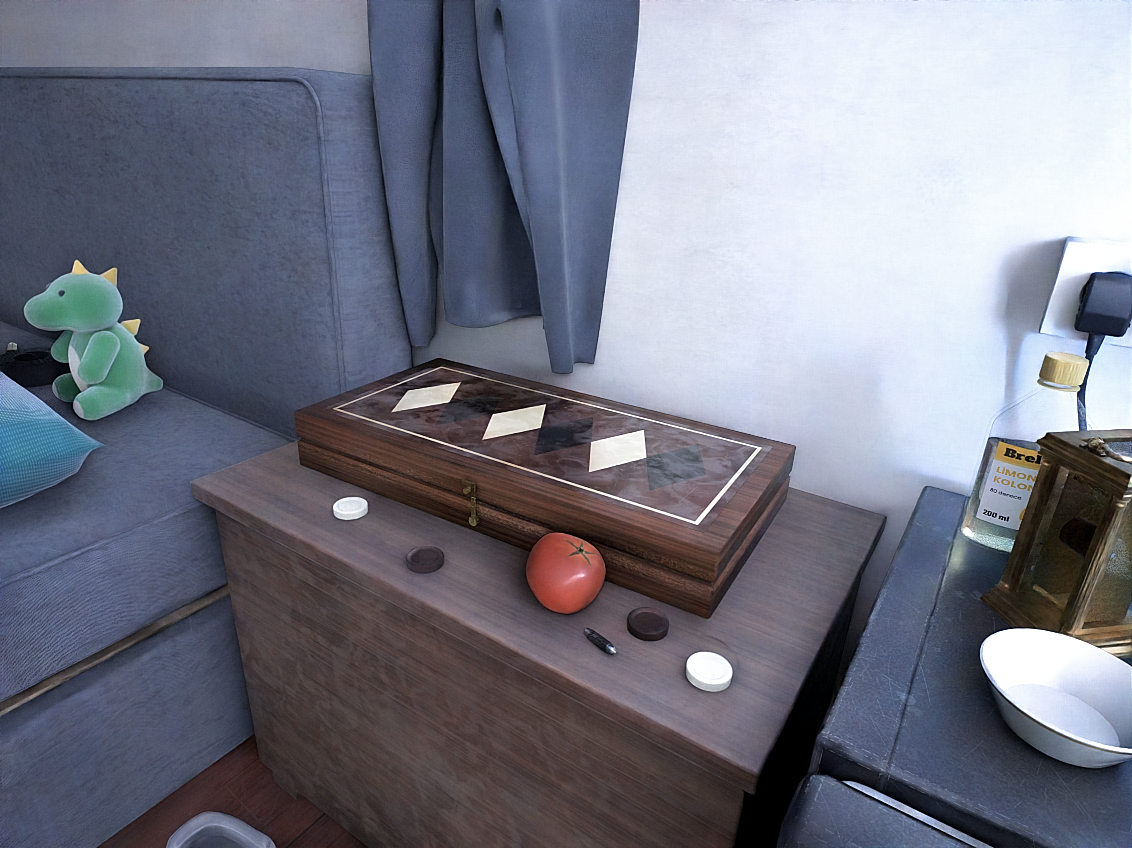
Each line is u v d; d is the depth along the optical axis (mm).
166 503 772
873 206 699
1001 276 657
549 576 537
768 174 745
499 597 580
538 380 1006
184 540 770
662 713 473
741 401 842
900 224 690
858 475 790
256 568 748
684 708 478
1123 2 556
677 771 491
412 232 886
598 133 821
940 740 398
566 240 854
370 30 783
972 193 650
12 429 684
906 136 665
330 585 674
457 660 597
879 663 454
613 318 905
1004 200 638
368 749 733
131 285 1108
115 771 770
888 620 495
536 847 616
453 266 861
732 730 462
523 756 586
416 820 722
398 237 888
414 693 650
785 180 737
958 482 734
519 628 546
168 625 825
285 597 732
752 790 438
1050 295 606
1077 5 571
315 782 830
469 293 863
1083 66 580
